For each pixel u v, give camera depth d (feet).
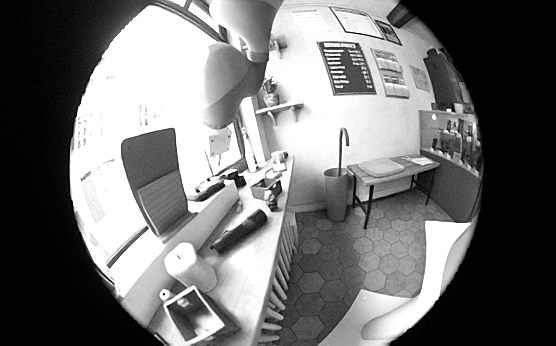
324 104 3.097
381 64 2.097
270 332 0.722
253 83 0.772
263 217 0.964
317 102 3.115
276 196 1.411
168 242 0.526
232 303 0.367
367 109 2.869
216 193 1.192
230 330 0.187
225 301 0.374
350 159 3.454
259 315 0.306
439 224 0.298
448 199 1.141
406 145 2.852
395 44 1.516
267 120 3.512
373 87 2.536
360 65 2.380
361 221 3.008
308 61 2.724
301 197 4.126
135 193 0.396
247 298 0.403
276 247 0.742
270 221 1.019
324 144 3.463
